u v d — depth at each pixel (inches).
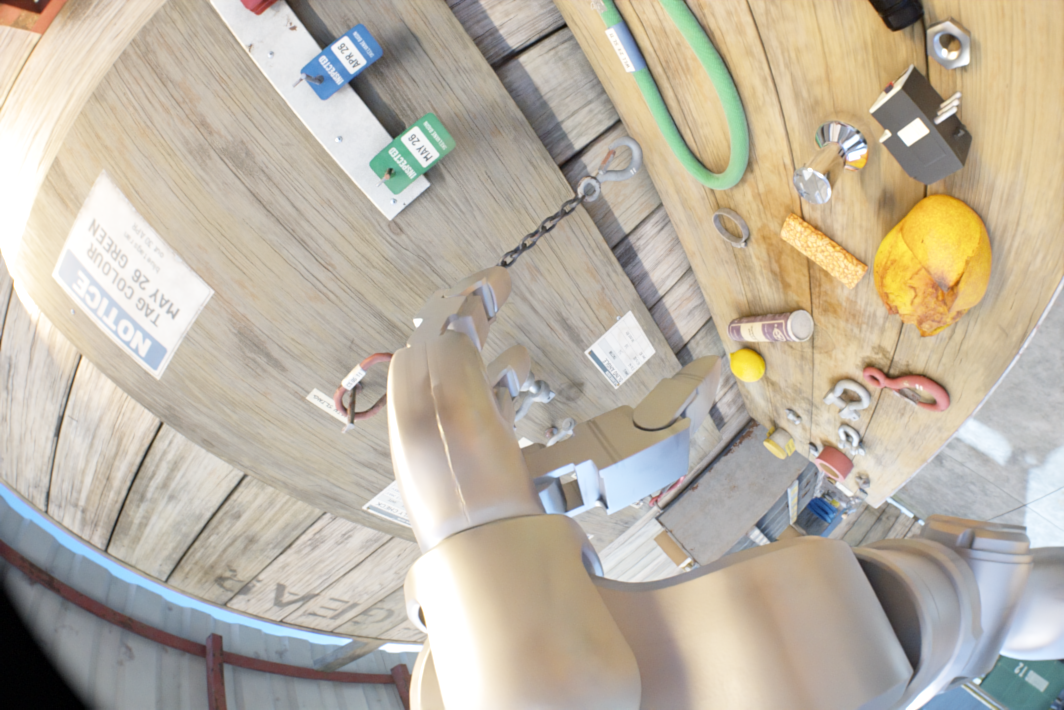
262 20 9.86
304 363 16.98
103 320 9.23
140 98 7.92
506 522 2.75
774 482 43.62
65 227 6.71
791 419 34.65
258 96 11.57
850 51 8.04
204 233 12.10
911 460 18.98
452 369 4.39
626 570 56.66
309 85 11.92
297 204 14.41
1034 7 2.49
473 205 19.13
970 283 7.12
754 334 24.56
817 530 108.69
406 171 14.22
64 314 7.34
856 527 100.10
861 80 8.46
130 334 10.49
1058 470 24.99
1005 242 6.85
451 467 3.35
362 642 32.53
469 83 16.54
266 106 11.97
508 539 2.57
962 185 7.46
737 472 47.68
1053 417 25.60
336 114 13.47
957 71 5.51
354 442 20.10
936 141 6.36
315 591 23.71
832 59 8.78
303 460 18.49
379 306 18.36
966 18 4.31
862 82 8.48
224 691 13.81
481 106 17.32
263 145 12.55
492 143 18.37
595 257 24.39
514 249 19.52
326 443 19.06
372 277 17.65
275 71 11.19
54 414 7.29
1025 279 6.58
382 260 17.64
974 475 50.28
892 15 5.45
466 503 3.08
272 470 17.43
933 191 8.63
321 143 13.62
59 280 6.88
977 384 10.58
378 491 22.26
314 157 14.10
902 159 7.71
